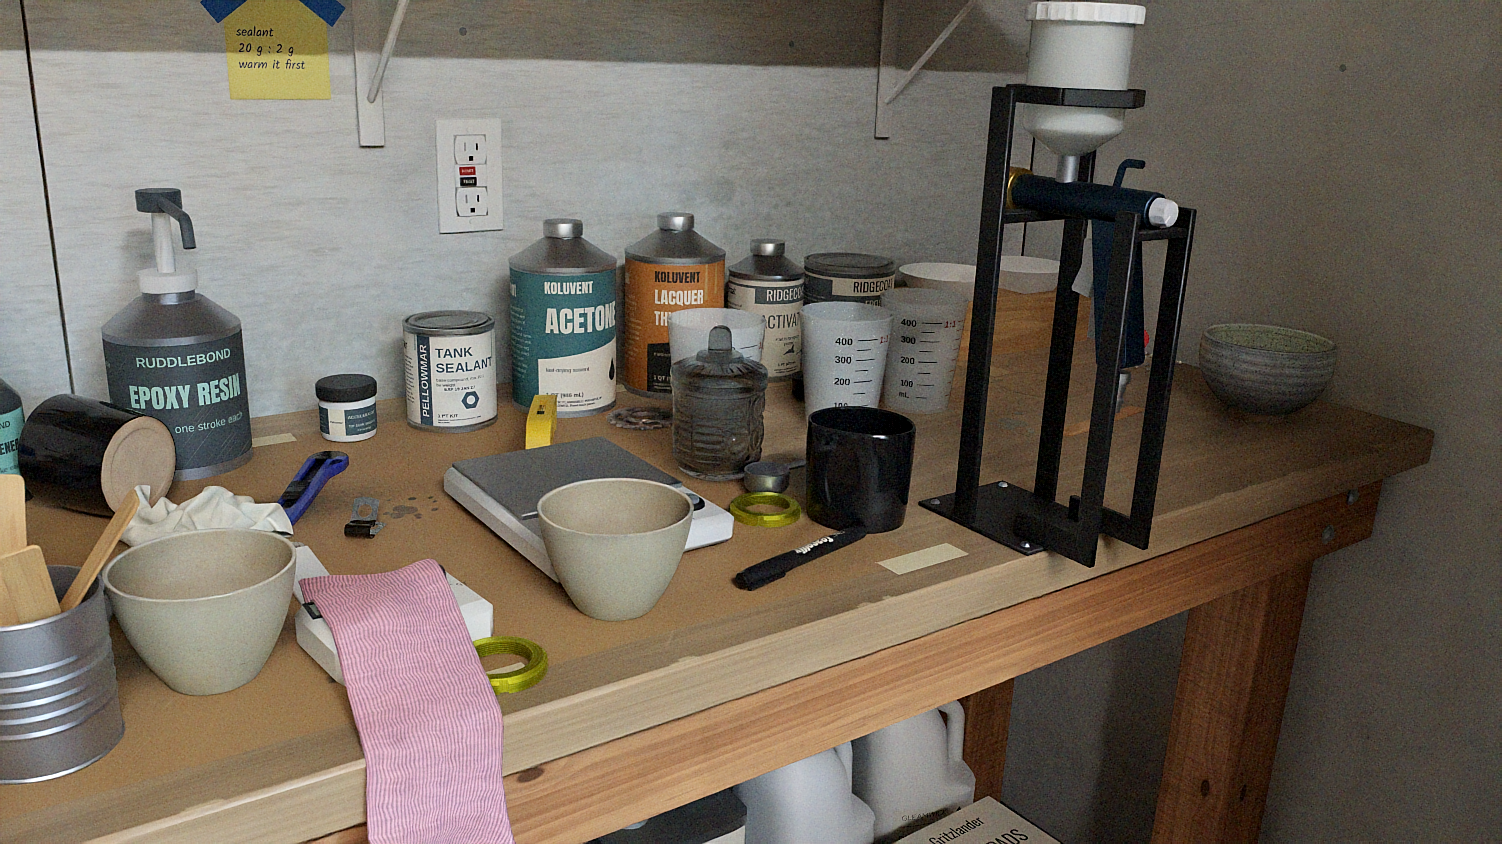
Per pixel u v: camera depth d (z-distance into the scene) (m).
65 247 1.015
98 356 1.053
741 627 0.762
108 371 0.955
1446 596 1.294
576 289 1.134
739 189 1.406
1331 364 1.198
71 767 0.584
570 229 1.149
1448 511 1.280
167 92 1.029
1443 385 1.265
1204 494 1.028
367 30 1.105
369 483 0.979
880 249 1.561
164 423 0.951
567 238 1.152
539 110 1.235
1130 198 0.813
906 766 1.491
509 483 0.906
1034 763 1.851
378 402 1.195
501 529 0.863
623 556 0.725
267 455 1.034
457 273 1.230
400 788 0.614
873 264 1.372
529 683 0.679
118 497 0.866
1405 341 1.291
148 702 0.649
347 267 1.162
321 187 1.127
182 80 1.034
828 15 1.414
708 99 1.349
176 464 0.963
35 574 0.541
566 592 0.800
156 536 0.811
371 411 1.080
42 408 0.873
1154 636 1.628
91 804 0.562
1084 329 1.565
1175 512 0.988
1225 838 1.355
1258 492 1.056
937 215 1.604
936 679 0.907
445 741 0.628
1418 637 1.326
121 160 1.023
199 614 0.619
